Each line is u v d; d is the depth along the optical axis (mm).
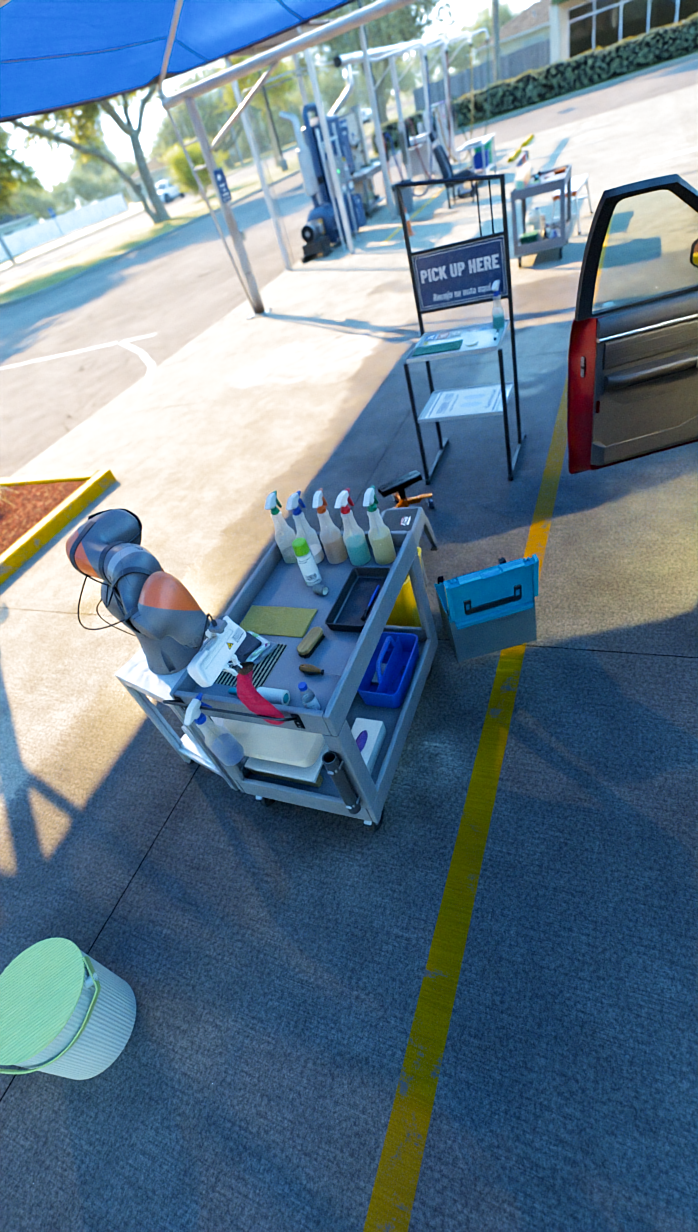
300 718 1731
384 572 2171
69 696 3395
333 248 11708
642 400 2676
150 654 2208
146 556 1537
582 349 2573
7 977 1826
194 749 2611
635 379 2523
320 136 11352
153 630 1422
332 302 8735
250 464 5143
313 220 11576
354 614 2074
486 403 3656
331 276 10156
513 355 3654
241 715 1717
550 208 9381
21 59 4999
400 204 3289
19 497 5880
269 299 10159
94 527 1628
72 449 6892
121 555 1524
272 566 2427
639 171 9596
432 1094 1616
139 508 5100
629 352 2516
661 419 2749
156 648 2181
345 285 9338
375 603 1982
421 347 3585
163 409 7075
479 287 3456
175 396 7345
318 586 2201
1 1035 1696
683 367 2519
